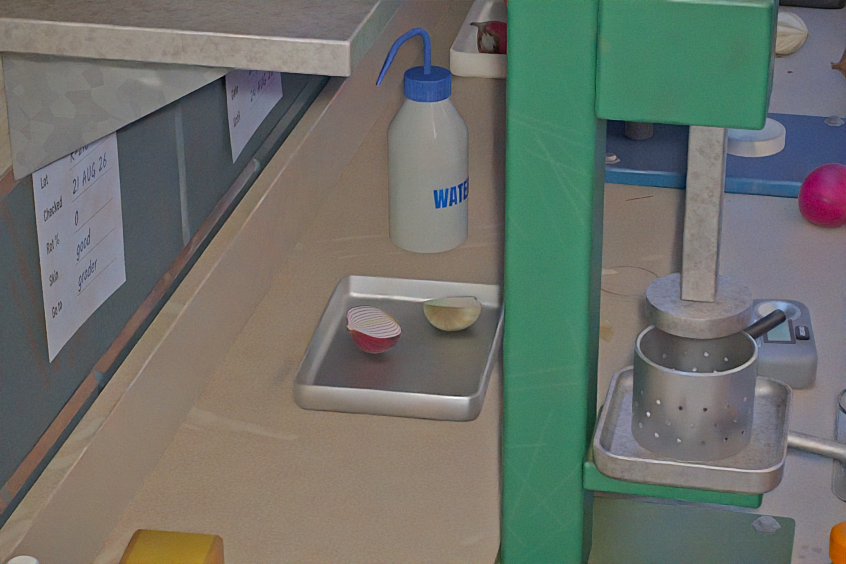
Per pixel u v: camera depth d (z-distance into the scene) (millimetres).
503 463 1360
